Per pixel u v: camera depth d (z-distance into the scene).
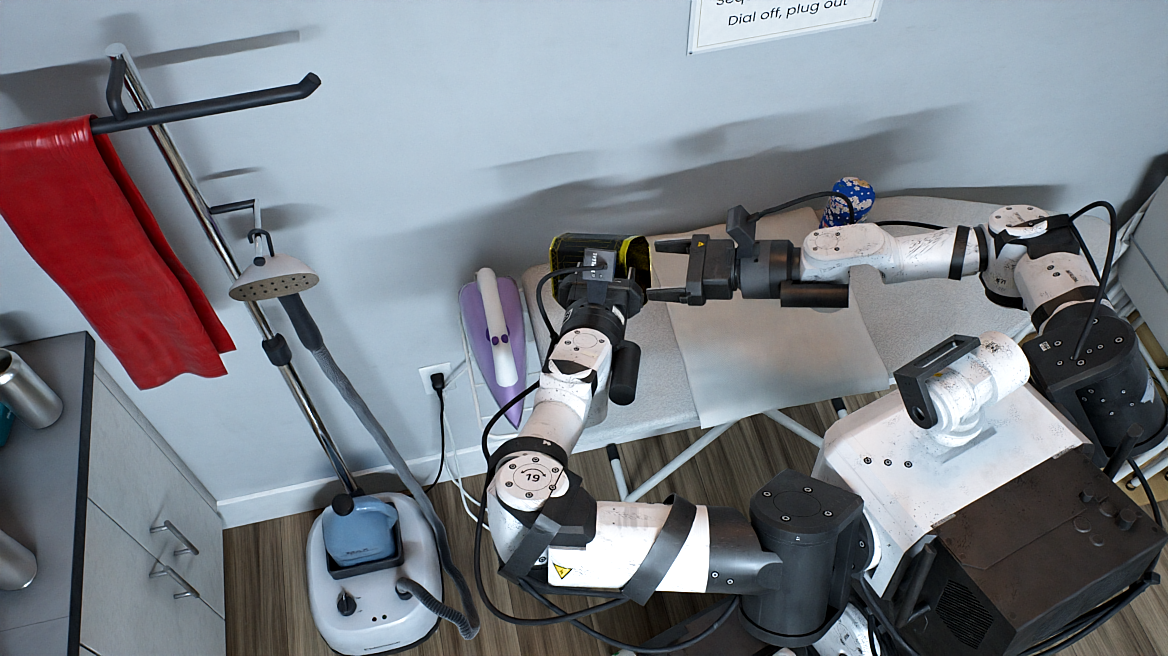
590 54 1.505
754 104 1.678
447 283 1.900
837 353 1.741
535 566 1.063
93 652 1.601
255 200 1.412
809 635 1.032
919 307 1.790
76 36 1.285
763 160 1.807
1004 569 0.975
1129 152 2.051
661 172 1.771
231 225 1.637
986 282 1.408
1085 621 1.107
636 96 1.600
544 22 1.436
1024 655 1.150
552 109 1.582
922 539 1.005
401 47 1.415
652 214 1.865
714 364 1.736
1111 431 1.144
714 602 2.389
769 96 1.670
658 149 1.718
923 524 1.011
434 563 2.260
